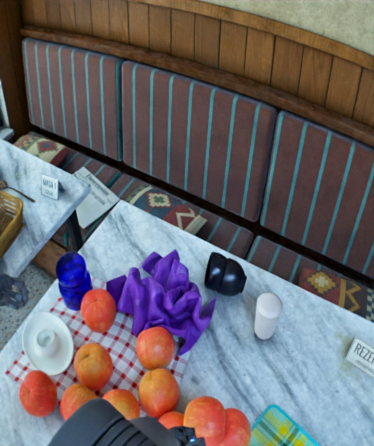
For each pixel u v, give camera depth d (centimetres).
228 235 149.5
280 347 86.1
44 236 106.1
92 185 164.8
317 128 119.6
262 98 124.4
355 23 100.8
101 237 106.2
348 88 112.9
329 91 117.1
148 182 178.9
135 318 85.7
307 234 138.2
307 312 92.1
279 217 141.3
